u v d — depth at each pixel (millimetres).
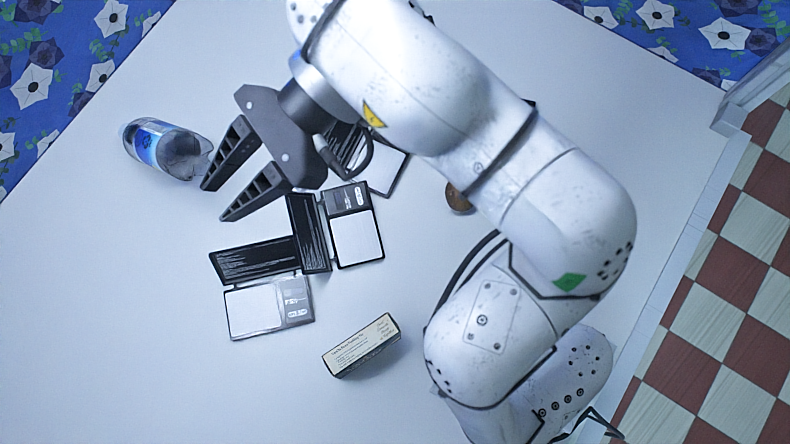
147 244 927
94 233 930
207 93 1001
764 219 1847
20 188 949
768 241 1828
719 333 1747
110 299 902
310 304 893
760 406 1691
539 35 1043
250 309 886
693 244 945
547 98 1009
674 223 951
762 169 1894
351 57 394
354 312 903
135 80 1006
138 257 921
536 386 592
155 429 851
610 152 983
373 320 900
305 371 877
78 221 935
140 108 991
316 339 890
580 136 991
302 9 416
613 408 873
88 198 946
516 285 439
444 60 377
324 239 923
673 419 1677
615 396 878
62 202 943
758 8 845
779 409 1689
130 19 976
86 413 856
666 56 1026
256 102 514
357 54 392
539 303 434
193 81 1007
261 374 875
